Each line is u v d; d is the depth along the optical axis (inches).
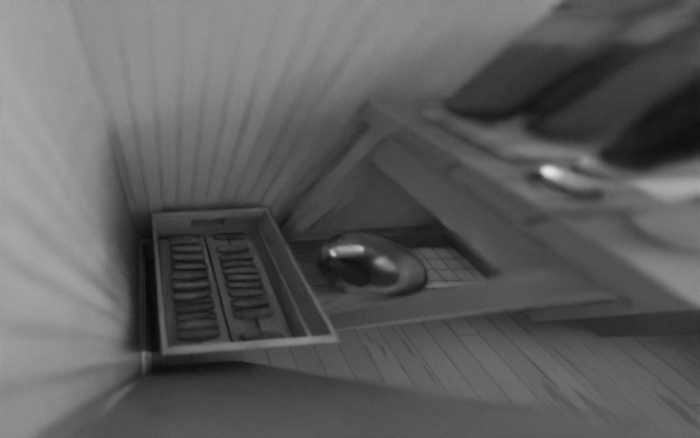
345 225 33.79
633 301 7.13
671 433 3.83
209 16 11.68
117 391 13.97
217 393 9.37
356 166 18.28
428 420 5.05
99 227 13.12
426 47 13.45
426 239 30.22
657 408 26.16
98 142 14.58
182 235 29.83
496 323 32.41
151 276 38.04
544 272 9.54
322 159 21.28
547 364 29.10
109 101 15.34
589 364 29.03
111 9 11.25
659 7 8.05
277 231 23.86
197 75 14.17
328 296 25.37
